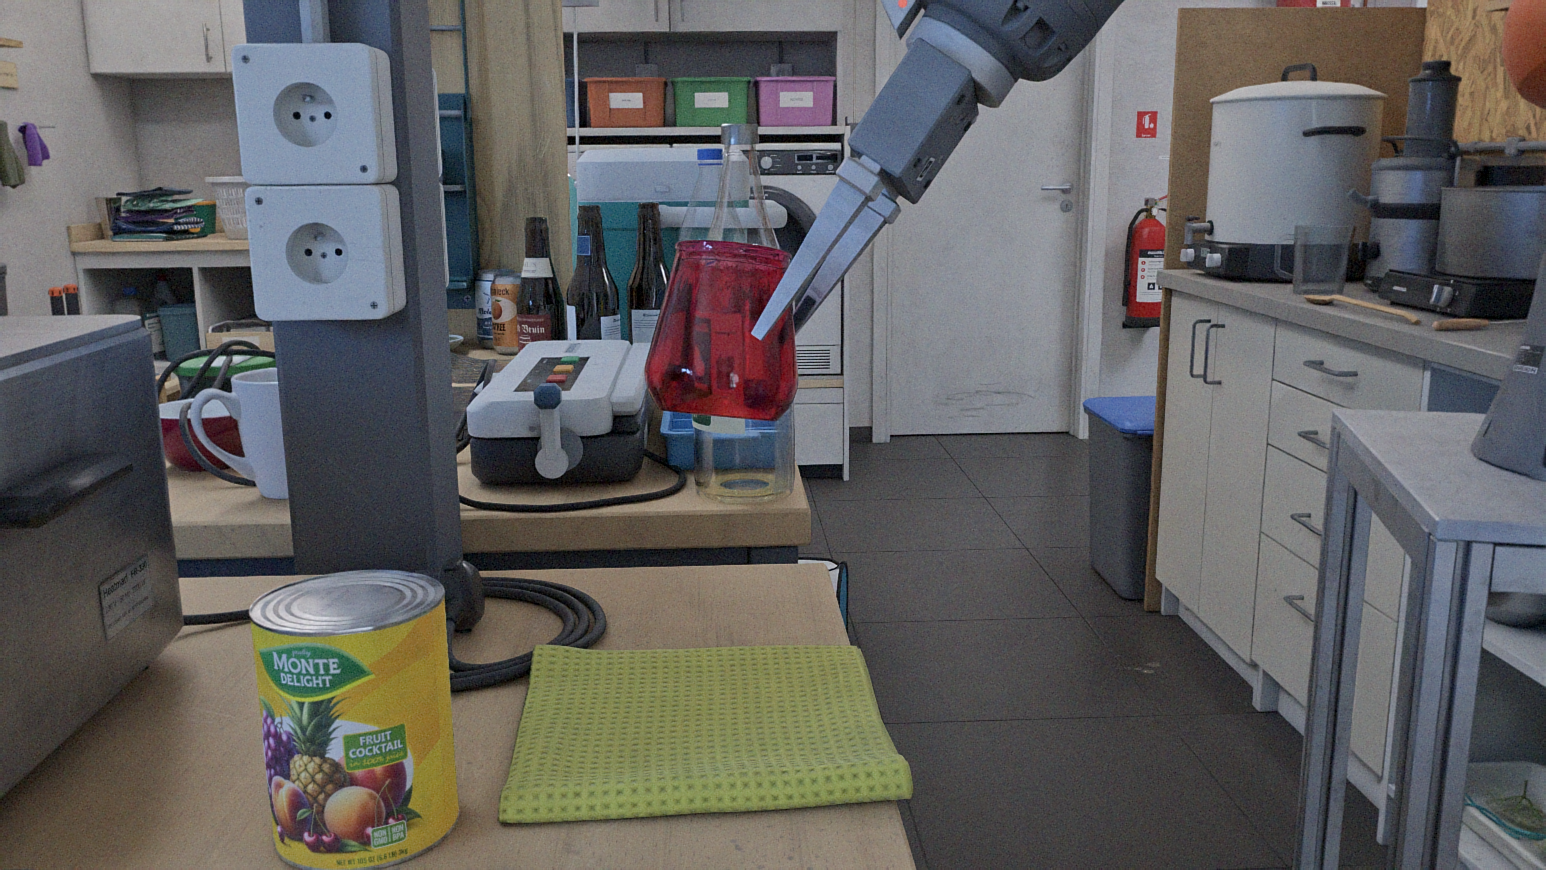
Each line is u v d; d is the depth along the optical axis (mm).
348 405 874
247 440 1056
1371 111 2733
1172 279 3058
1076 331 5421
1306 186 2738
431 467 892
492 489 1099
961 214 5324
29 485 547
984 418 5517
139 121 4984
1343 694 1366
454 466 972
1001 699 2833
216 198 4491
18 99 4145
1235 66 3071
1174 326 3164
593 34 4702
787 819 546
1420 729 970
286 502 1063
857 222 740
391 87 831
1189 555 3092
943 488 4644
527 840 531
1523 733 2187
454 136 1906
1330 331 2283
